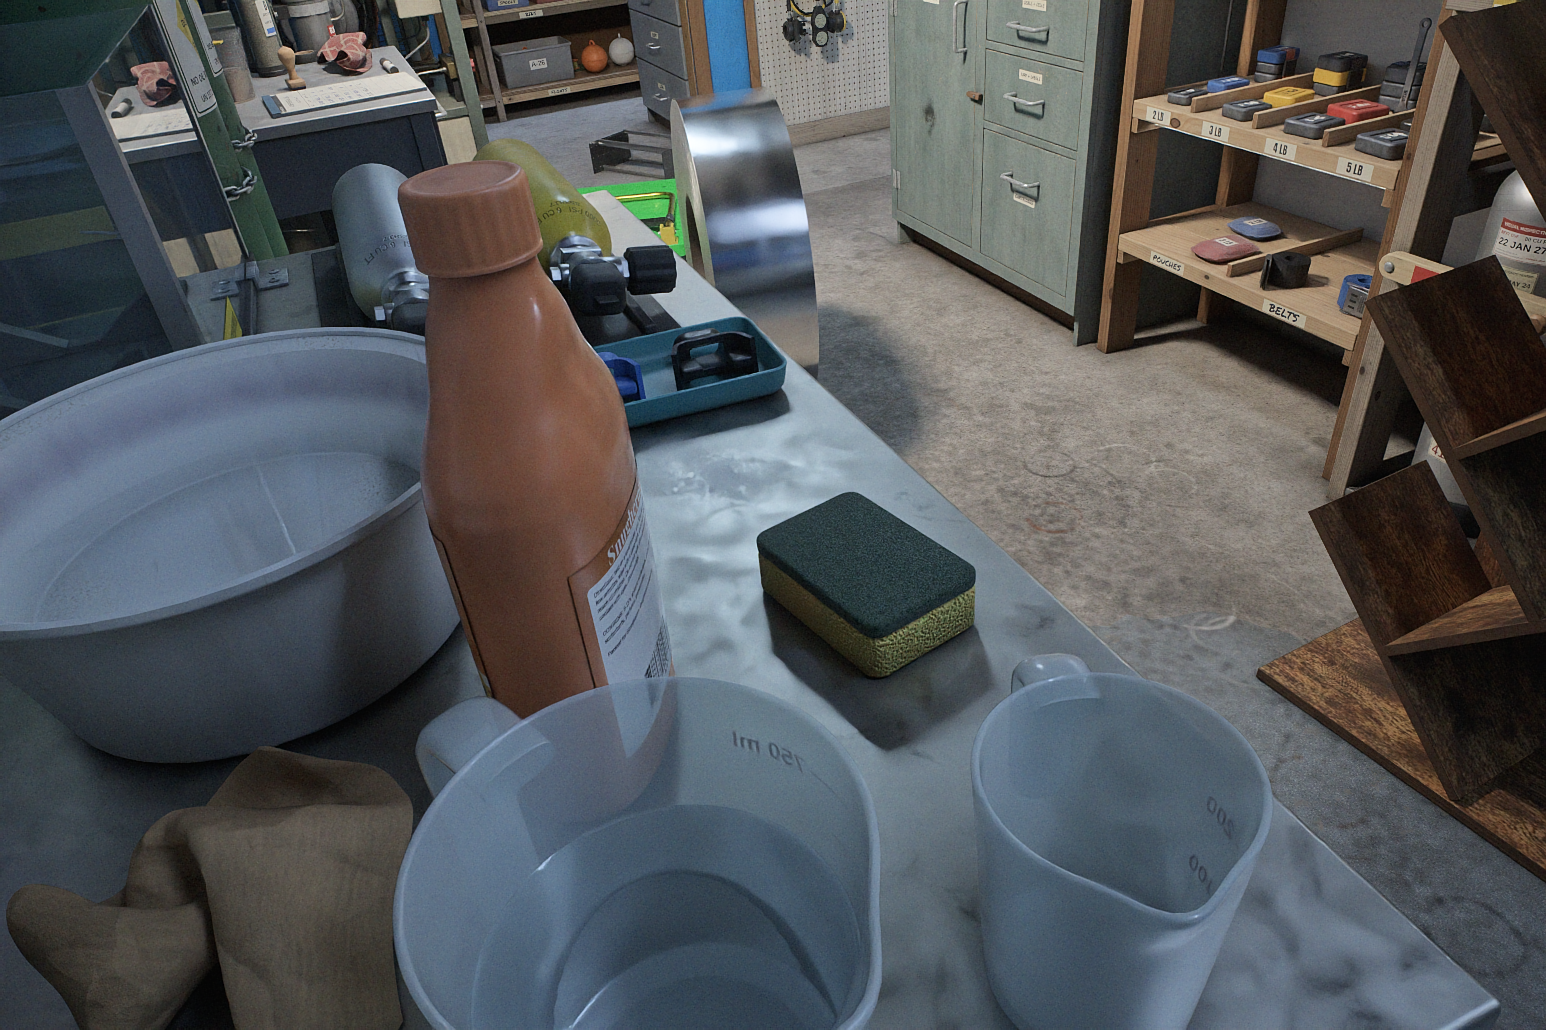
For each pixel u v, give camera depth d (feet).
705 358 2.397
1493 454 4.188
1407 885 4.400
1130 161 7.853
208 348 1.870
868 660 1.485
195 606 1.226
